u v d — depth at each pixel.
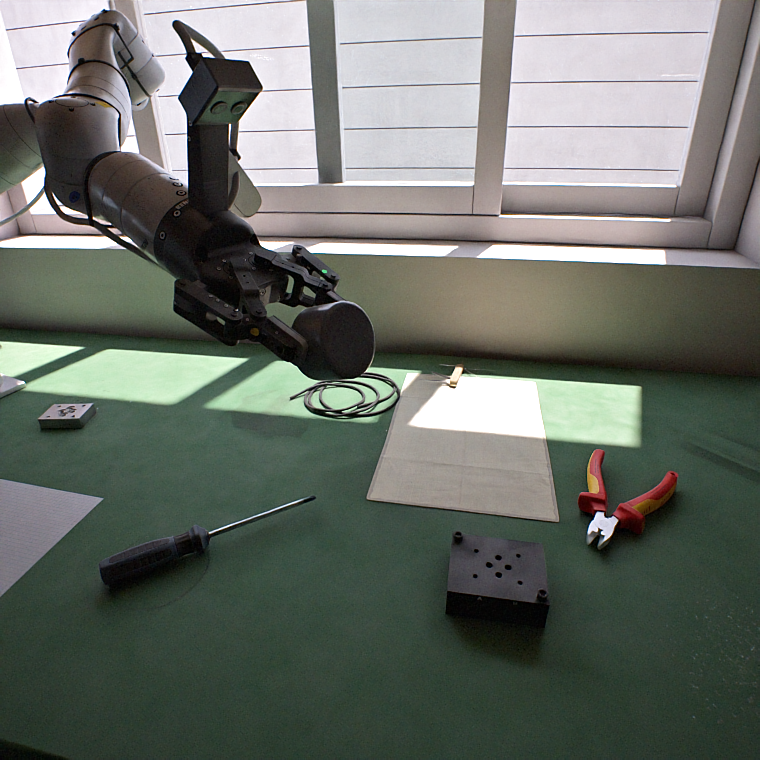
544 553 0.513
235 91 0.329
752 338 0.845
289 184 1.020
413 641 0.428
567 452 0.670
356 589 0.478
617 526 0.535
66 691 0.389
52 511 0.580
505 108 0.874
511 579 0.447
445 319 0.939
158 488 0.617
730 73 0.816
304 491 0.608
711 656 0.406
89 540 0.538
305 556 0.516
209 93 0.320
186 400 0.816
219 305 0.345
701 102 0.844
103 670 0.406
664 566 0.493
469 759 0.344
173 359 0.962
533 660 0.409
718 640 0.419
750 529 0.534
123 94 0.544
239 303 0.371
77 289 1.070
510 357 0.950
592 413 0.757
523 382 0.850
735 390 0.812
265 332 0.350
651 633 0.428
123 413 0.782
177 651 0.421
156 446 0.699
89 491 0.613
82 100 0.442
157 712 0.375
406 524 0.555
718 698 0.375
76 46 0.585
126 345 1.029
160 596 0.473
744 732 0.352
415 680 0.397
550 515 0.561
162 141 1.031
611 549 0.515
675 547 0.515
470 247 0.945
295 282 0.406
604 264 0.838
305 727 0.366
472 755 0.346
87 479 0.634
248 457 0.673
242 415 0.771
